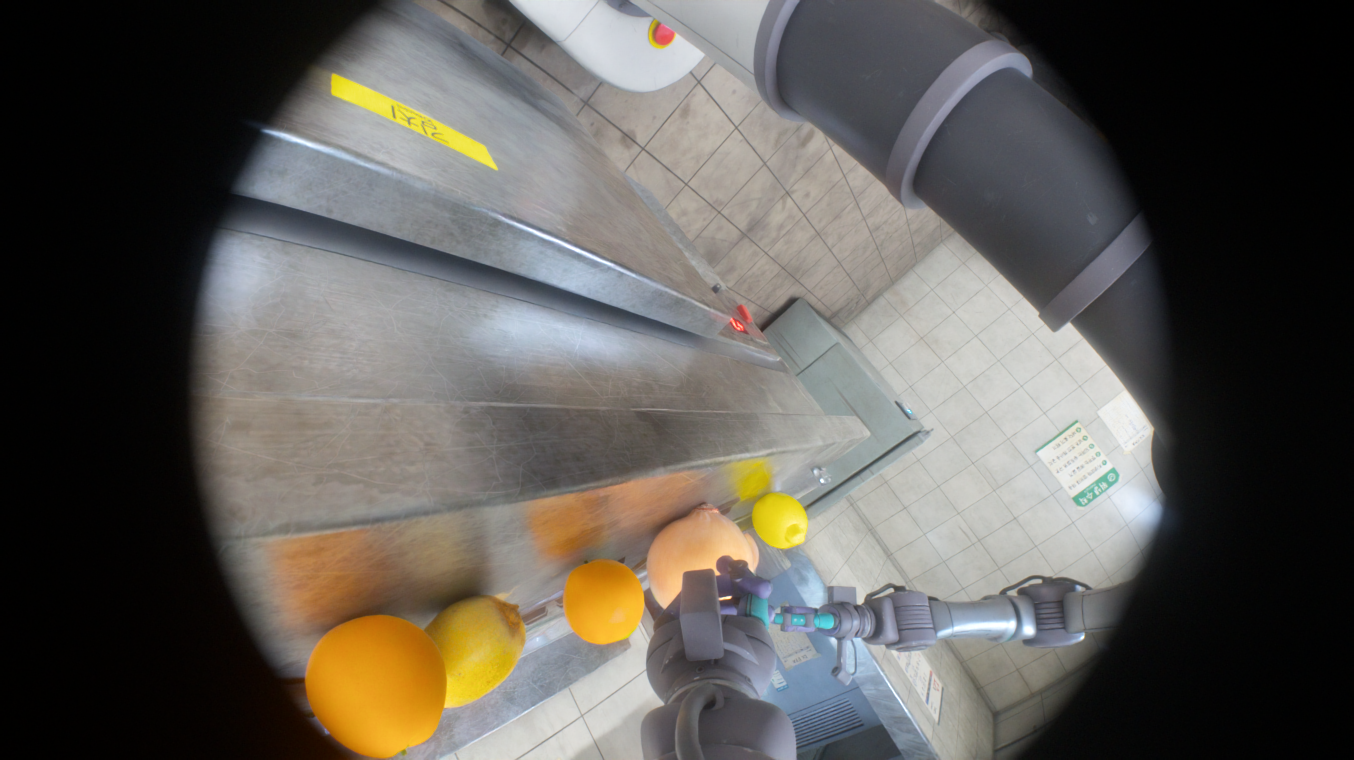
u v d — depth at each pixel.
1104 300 0.211
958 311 2.577
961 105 0.236
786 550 1.940
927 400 2.655
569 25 0.507
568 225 0.303
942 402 2.607
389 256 0.216
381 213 0.199
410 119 0.232
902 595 0.482
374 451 0.106
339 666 0.118
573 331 0.306
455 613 0.177
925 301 2.686
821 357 2.028
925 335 2.679
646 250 0.412
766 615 0.204
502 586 0.215
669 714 0.127
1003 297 2.438
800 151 1.317
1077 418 2.195
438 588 0.163
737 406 0.448
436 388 0.186
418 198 0.204
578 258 0.298
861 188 1.668
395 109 0.226
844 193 1.637
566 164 0.415
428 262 0.238
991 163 0.232
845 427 0.575
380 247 0.215
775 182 1.381
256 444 0.084
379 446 0.108
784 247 1.737
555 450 0.156
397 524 0.103
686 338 0.475
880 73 0.258
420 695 0.129
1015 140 0.219
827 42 0.279
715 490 0.315
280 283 0.156
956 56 0.227
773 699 2.184
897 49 0.247
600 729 0.781
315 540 0.088
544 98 0.584
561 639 0.834
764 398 0.538
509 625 0.186
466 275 0.257
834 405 1.984
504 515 0.136
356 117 0.190
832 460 0.689
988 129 0.228
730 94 1.018
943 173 0.260
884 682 1.667
